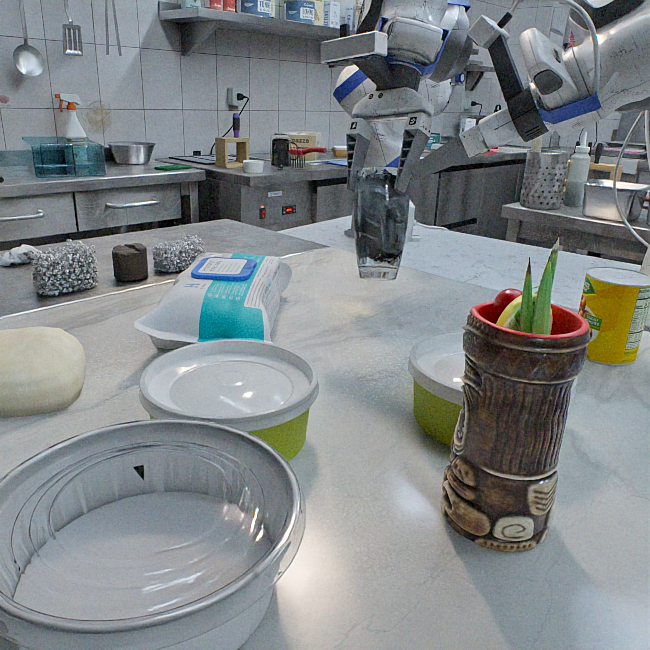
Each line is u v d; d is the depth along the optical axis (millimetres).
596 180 1853
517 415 377
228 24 2662
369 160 1344
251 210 2423
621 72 631
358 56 732
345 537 418
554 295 1058
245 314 657
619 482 491
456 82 4211
